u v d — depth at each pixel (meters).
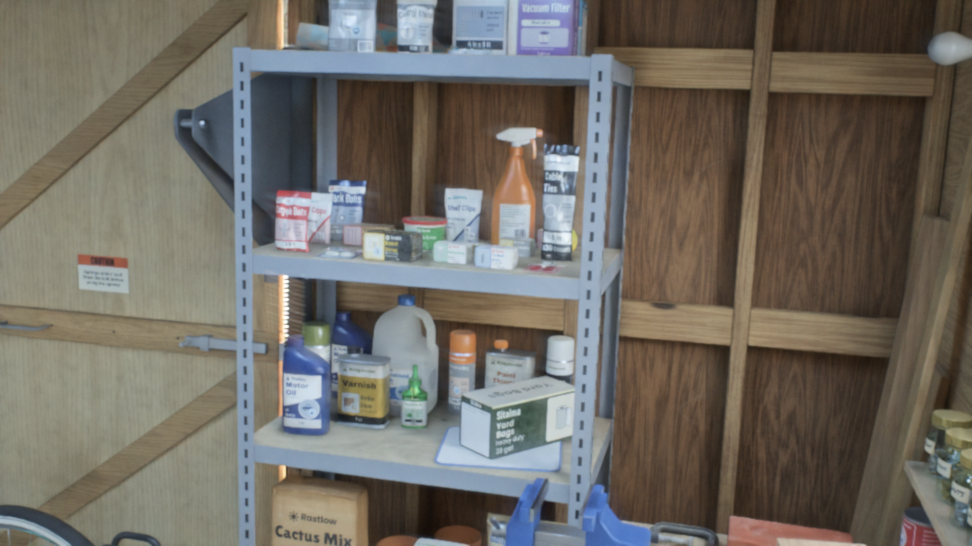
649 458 2.432
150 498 2.717
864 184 2.201
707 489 2.407
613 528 1.627
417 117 2.345
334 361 2.386
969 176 1.723
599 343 2.416
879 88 2.079
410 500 2.517
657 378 2.393
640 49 2.190
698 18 2.232
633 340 2.393
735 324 2.235
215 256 2.541
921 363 1.816
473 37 2.053
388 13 2.413
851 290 2.245
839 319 2.177
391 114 2.454
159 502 2.711
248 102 1.940
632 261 2.362
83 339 2.655
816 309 2.272
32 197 2.631
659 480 2.435
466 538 2.432
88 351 2.689
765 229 2.271
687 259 2.328
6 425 2.800
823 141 2.208
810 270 2.261
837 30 2.163
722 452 2.294
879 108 2.167
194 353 2.575
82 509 2.781
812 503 2.348
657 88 2.280
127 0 2.485
